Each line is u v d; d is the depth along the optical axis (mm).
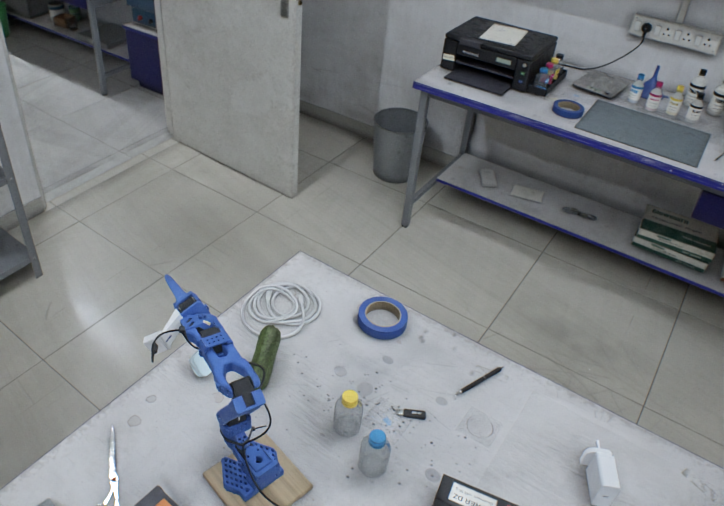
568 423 1187
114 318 2431
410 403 1227
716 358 2275
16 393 2124
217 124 3244
